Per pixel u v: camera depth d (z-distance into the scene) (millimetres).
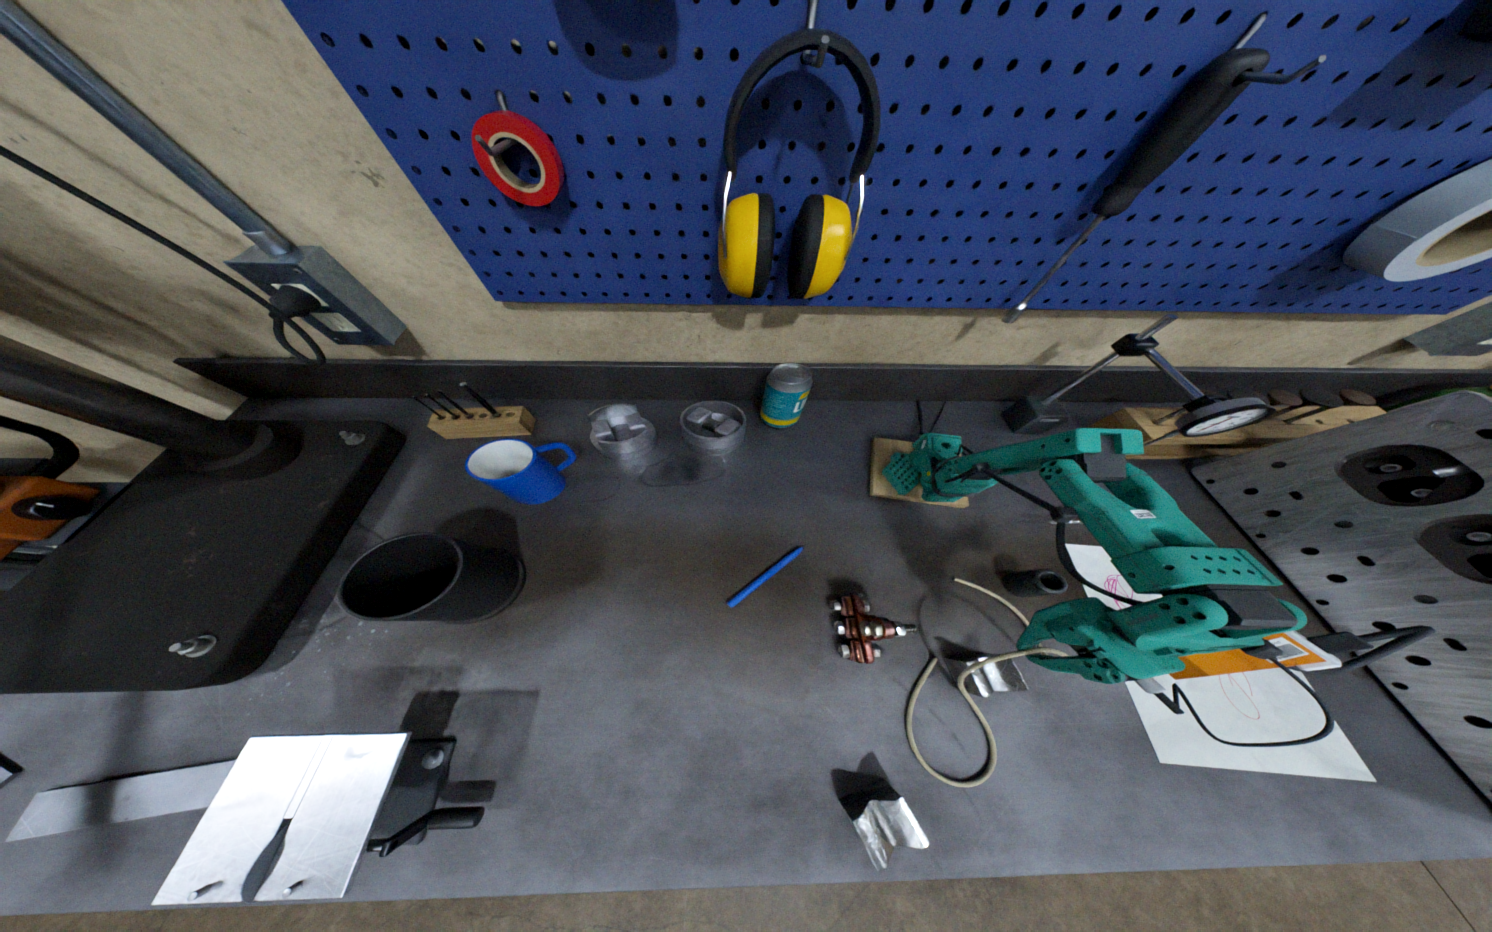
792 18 227
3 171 312
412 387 564
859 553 458
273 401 581
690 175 307
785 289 414
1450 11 228
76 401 326
